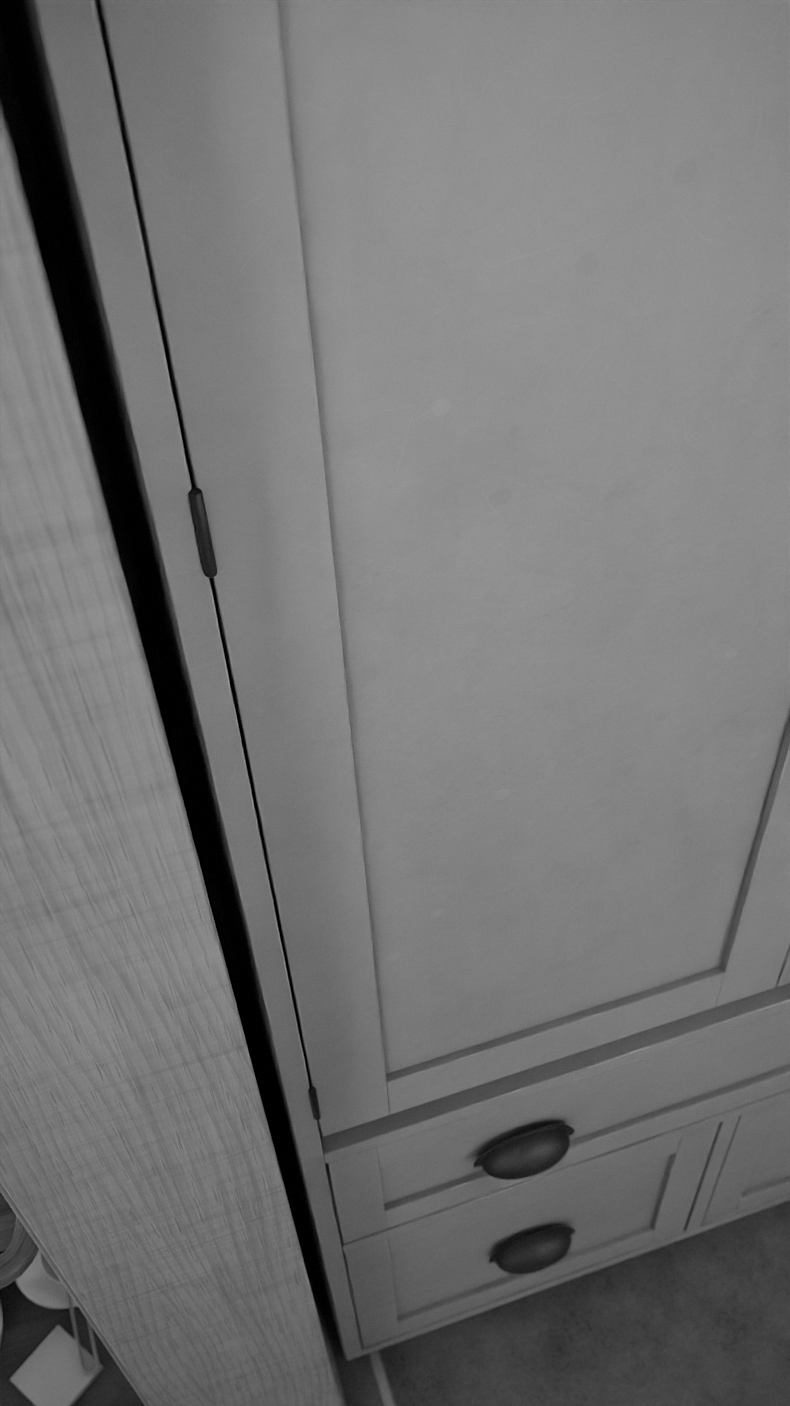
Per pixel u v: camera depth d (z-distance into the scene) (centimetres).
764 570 76.8
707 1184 151.0
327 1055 100.1
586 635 75.8
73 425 40.1
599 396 63.4
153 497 58.2
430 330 57.7
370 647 70.8
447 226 54.3
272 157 49.0
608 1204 147.7
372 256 54.2
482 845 87.9
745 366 65.0
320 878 83.2
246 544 61.9
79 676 47.5
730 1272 169.7
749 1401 159.5
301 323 54.4
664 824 93.4
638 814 91.4
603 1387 161.2
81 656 46.8
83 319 83.9
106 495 125.2
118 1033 65.3
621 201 56.1
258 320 53.7
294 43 47.2
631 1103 128.6
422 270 55.4
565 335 60.2
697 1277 169.5
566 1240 145.6
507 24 49.1
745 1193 159.9
